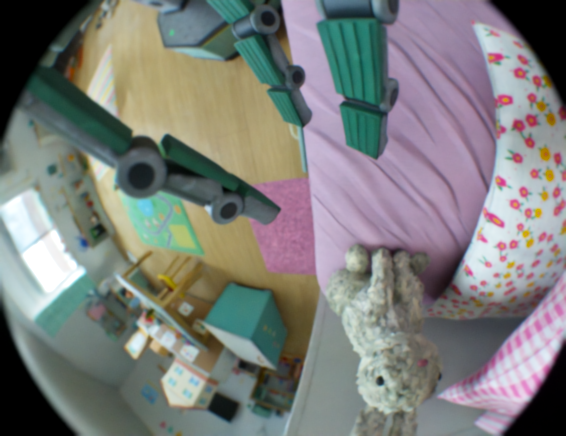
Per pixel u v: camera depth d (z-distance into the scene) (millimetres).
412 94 96
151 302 931
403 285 142
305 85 127
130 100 706
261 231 959
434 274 179
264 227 940
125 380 1677
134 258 2224
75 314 1221
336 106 125
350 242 193
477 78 57
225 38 325
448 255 160
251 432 1342
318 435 102
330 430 106
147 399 1493
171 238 1344
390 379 69
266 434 1320
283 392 1968
